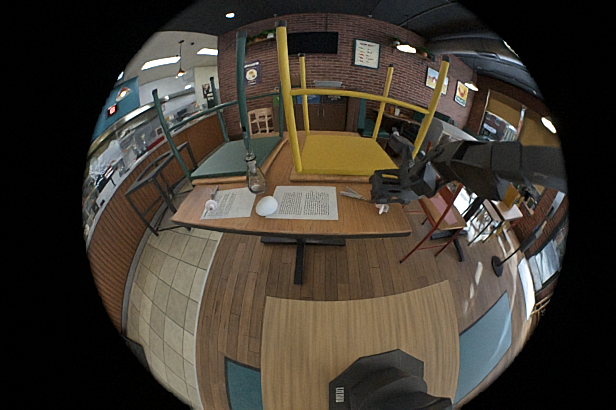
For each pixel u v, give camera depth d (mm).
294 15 868
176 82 1492
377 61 1699
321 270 958
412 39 1081
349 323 218
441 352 122
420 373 95
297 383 113
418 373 97
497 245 958
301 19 976
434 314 203
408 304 235
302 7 641
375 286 870
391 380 81
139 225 691
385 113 1935
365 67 1835
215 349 404
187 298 609
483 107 1417
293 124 313
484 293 606
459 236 1140
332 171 432
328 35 1285
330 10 775
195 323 490
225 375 263
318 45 1462
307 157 480
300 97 1954
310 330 206
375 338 190
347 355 166
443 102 2054
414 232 1202
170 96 2303
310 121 2288
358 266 984
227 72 1633
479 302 566
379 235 320
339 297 821
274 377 116
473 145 95
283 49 165
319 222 328
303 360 156
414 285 845
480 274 768
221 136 2532
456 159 118
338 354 169
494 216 747
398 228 321
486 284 663
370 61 1721
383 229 318
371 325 212
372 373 121
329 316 229
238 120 2561
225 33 797
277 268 946
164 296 509
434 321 190
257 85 2042
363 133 1928
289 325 210
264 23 909
